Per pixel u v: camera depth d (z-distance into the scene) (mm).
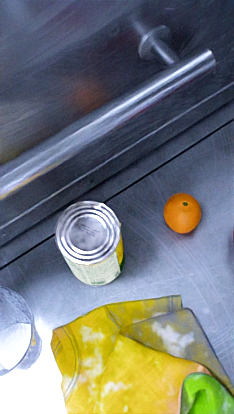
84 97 482
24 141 481
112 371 535
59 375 563
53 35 387
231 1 501
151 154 672
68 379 547
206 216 630
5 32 356
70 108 483
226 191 642
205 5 480
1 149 469
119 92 512
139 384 533
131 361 534
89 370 557
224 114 690
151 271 605
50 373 565
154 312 582
